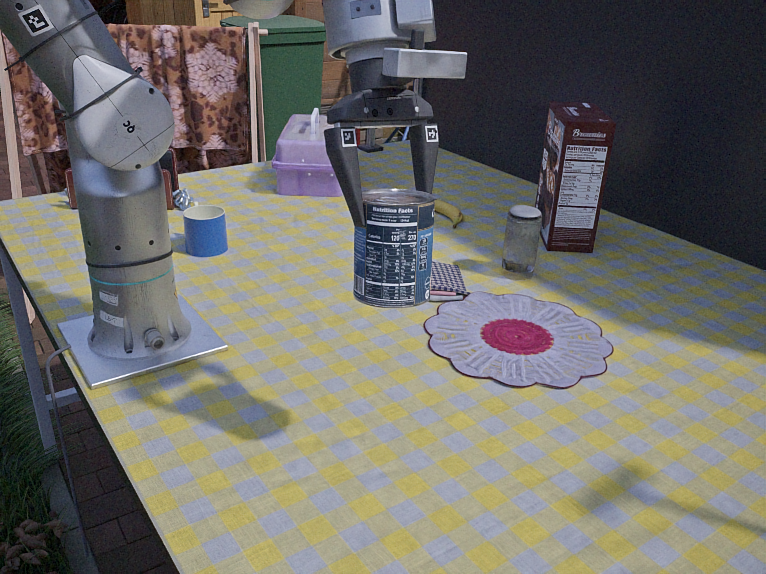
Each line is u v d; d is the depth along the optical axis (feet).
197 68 8.448
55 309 3.995
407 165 6.776
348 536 2.555
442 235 5.197
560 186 4.780
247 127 9.277
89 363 3.456
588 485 2.839
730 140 4.808
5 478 6.148
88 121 2.779
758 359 3.764
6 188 13.409
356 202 2.372
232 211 5.498
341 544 2.520
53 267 4.487
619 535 2.602
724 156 4.870
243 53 8.434
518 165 6.516
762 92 4.558
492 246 5.041
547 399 3.368
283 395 3.325
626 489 2.825
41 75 2.744
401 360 3.636
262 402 3.269
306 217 5.434
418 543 2.536
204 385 3.376
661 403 3.369
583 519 2.669
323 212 5.545
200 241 4.648
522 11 6.050
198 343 3.660
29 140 8.595
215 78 8.552
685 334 3.983
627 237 5.288
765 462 3.002
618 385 3.496
